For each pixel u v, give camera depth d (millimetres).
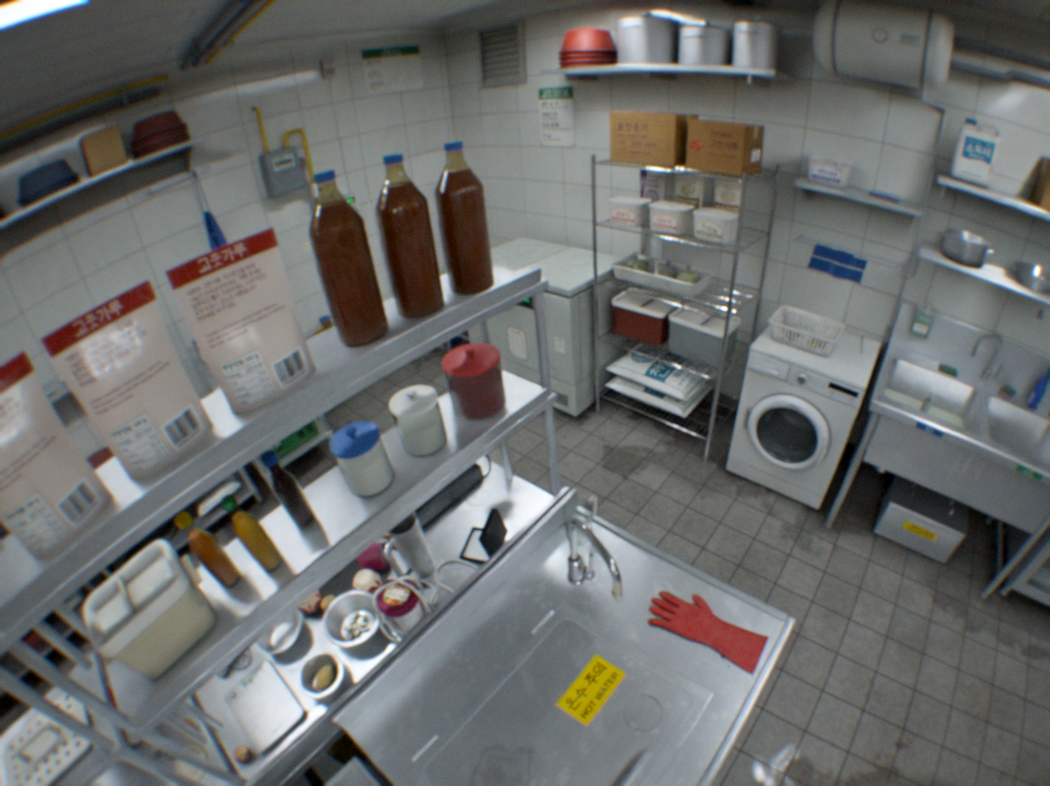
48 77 854
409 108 2939
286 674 1008
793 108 1988
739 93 2095
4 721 1156
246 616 667
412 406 978
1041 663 1667
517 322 2990
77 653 534
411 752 896
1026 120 1358
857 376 2071
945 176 1623
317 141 2515
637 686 1024
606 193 2926
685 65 1863
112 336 451
